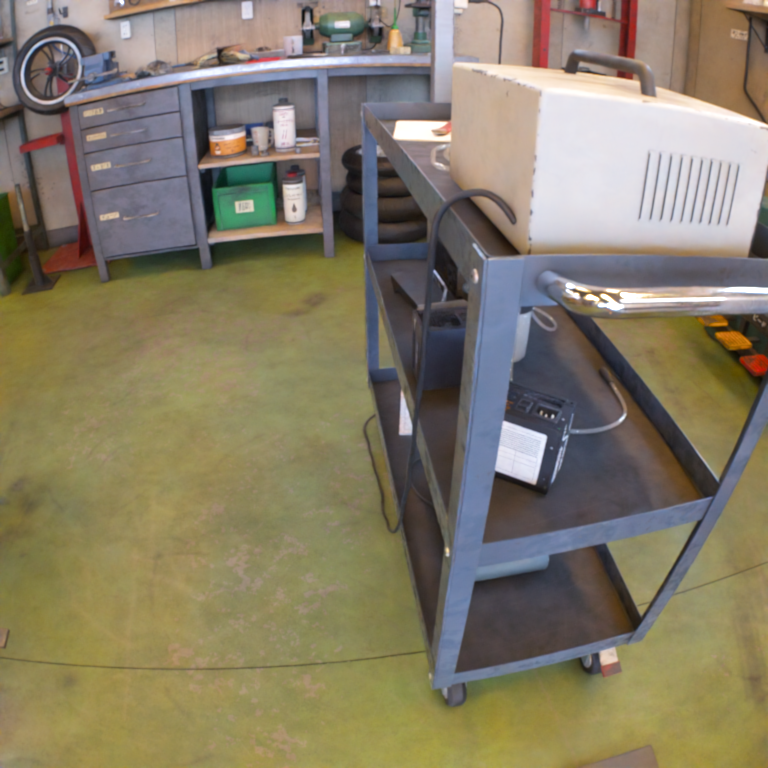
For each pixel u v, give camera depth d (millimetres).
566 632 831
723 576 1035
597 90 367
